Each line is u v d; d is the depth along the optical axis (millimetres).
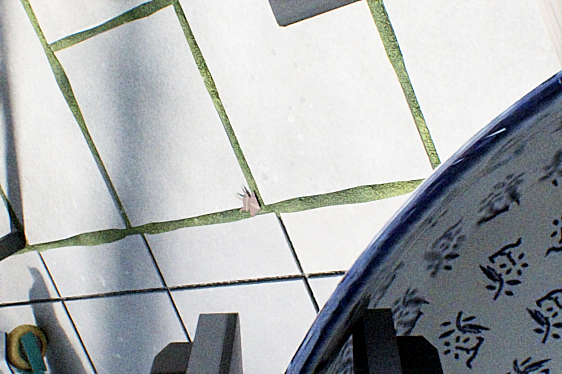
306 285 1394
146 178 1519
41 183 1701
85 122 1557
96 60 1478
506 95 1072
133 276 1645
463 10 1063
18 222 1797
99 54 1468
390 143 1197
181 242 1528
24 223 1788
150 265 1603
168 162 1471
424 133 1161
